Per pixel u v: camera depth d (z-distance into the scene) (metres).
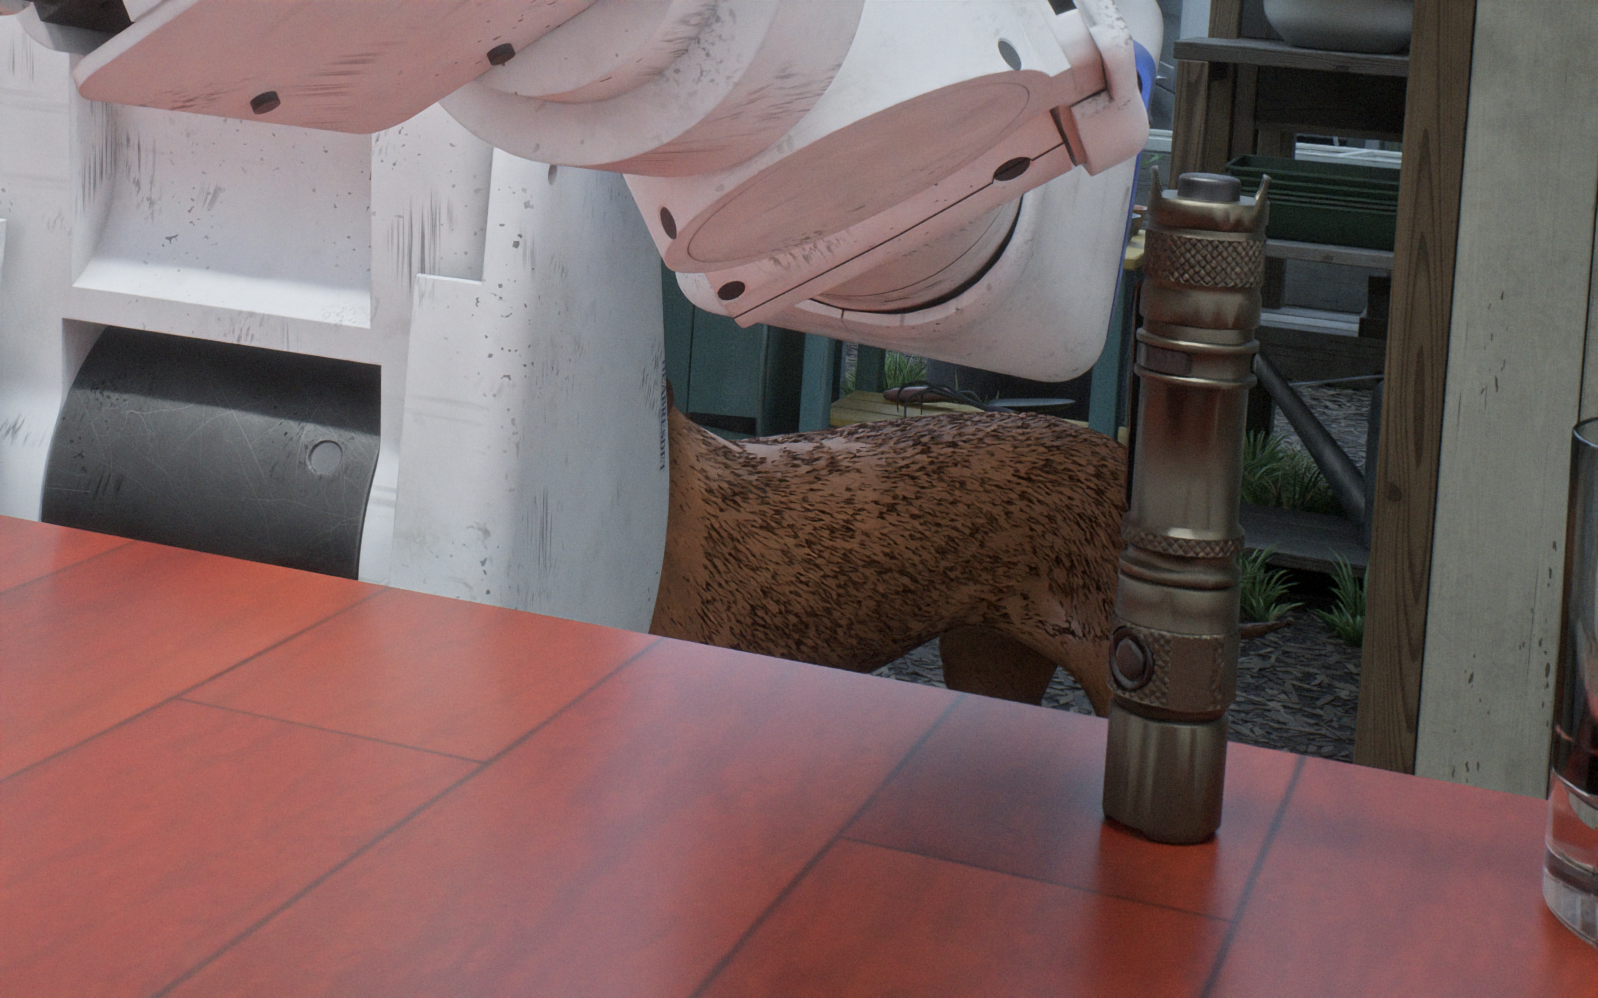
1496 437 2.521
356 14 0.361
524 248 0.779
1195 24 9.784
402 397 0.807
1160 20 0.799
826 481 2.193
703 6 0.401
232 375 0.848
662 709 0.636
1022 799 0.587
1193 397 0.560
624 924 0.502
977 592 2.268
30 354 0.865
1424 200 2.541
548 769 0.587
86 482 0.848
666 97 0.406
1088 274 0.729
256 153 0.850
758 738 0.618
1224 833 0.573
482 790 0.571
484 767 0.586
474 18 0.382
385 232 0.802
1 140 0.858
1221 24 4.171
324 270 0.833
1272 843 0.568
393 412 0.809
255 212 0.851
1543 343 2.502
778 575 2.146
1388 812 0.593
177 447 0.838
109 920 0.488
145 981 0.463
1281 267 4.722
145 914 0.492
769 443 2.228
